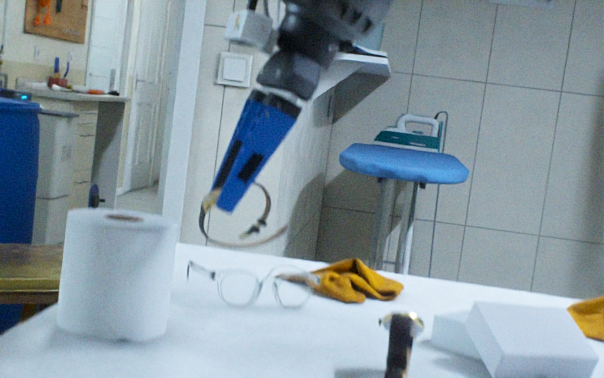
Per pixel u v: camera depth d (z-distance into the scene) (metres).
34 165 3.480
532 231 4.078
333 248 4.176
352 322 1.128
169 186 2.530
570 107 4.022
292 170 2.784
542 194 4.061
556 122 4.034
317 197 3.867
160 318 0.952
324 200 4.164
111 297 0.918
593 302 1.288
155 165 9.856
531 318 1.005
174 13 9.804
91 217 0.941
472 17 4.037
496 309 1.005
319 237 4.179
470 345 1.039
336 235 4.170
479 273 4.116
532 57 4.023
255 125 0.863
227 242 2.539
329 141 4.112
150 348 0.914
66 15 6.709
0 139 3.310
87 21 7.196
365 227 4.154
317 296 1.252
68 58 6.881
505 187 4.076
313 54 0.863
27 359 0.835
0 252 2.775
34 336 0.908
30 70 6.242
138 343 0.927
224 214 2.534
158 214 2.682
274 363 0.916
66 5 6.684
